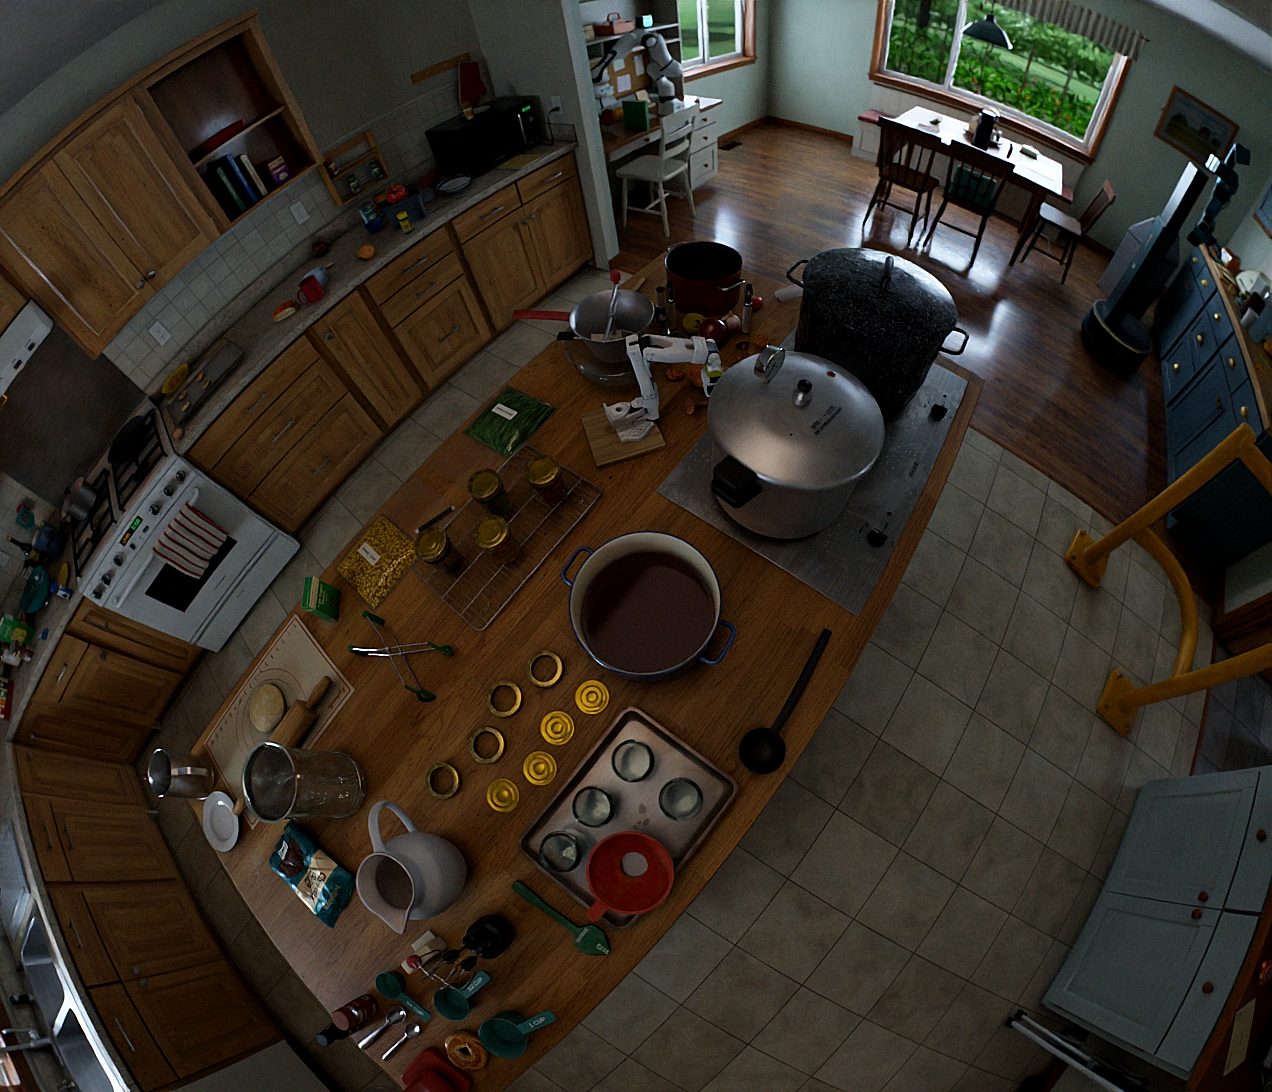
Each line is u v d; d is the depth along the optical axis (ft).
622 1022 3.943
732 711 2.724
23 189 1.667
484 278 7.499
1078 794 4.274
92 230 2.713
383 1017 1.970
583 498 3.452
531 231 7.634
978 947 3.720
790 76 11.602
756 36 10.266
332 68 4.348
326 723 2.907
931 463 3.282
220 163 3.963
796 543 3.129
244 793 2.057
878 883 4.364
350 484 7.720
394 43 4.719
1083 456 6.395
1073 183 8.409
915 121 8.142
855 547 3.067
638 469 3.533
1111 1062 1.777
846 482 2.432
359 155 5.608
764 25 10.099
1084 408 6.830
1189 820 2.720
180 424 4.821
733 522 3.247
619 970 2.110
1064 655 5.115
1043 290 8.426
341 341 6.056
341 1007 1.799
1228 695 4.114
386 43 4.629
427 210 6.234
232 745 2.869
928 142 6.873
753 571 3.092
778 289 4.326
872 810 4.763
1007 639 5.367
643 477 3.497
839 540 3.102
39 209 1.977
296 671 3.101
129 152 2.544
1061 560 5.698
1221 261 4.830
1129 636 4.999
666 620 2.859
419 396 7.866
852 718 5.274
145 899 3.619
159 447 4.766
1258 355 3.549
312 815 2.246
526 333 8.855
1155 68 3.937
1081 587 5.468
